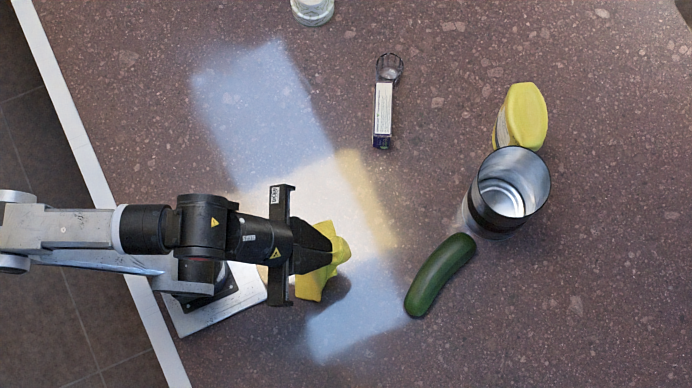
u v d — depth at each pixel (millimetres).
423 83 1610
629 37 1627
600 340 1527
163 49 1621
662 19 1634
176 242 1113
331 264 1314
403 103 1603
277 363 1518
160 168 1580
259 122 1596
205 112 1599
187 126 1594
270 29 1628
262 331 1528
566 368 1518
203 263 1392
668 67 1617
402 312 1535
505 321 1532
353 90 1607
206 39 1624
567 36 1627
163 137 1590
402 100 1604
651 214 1567
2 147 2324
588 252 1555
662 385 1513
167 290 1366
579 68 1616
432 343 1525
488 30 1629
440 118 1598
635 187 1576
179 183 1575
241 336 1526
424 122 1597
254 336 1526
